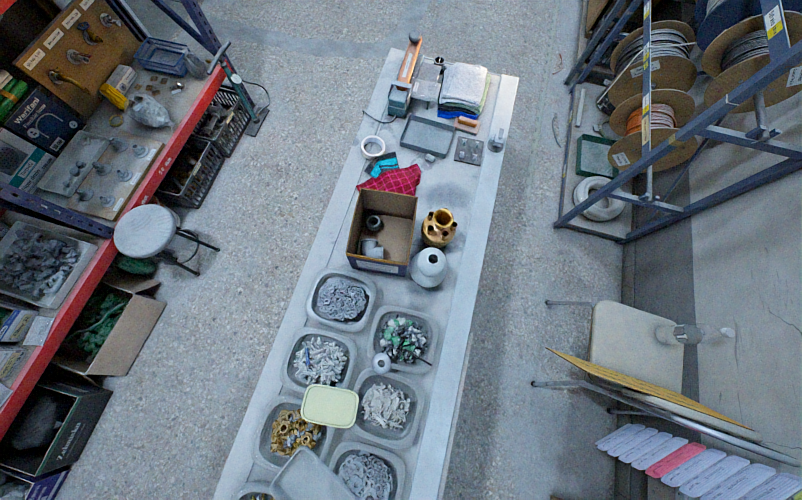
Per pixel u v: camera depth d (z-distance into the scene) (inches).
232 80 73.14
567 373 68.94
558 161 87.56
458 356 39.65
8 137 55.73
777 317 43.43
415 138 50.82
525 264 77.09
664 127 58.10
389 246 44.38
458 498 60.67
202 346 68.41
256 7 104.27
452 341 40.24
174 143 66.91
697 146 59.81
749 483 27.93
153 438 62.39
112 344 63.23
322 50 98.73
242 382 66.28
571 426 65.47
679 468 33.08
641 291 69.57
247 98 86.51
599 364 52.27
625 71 68.78
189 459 61.40
